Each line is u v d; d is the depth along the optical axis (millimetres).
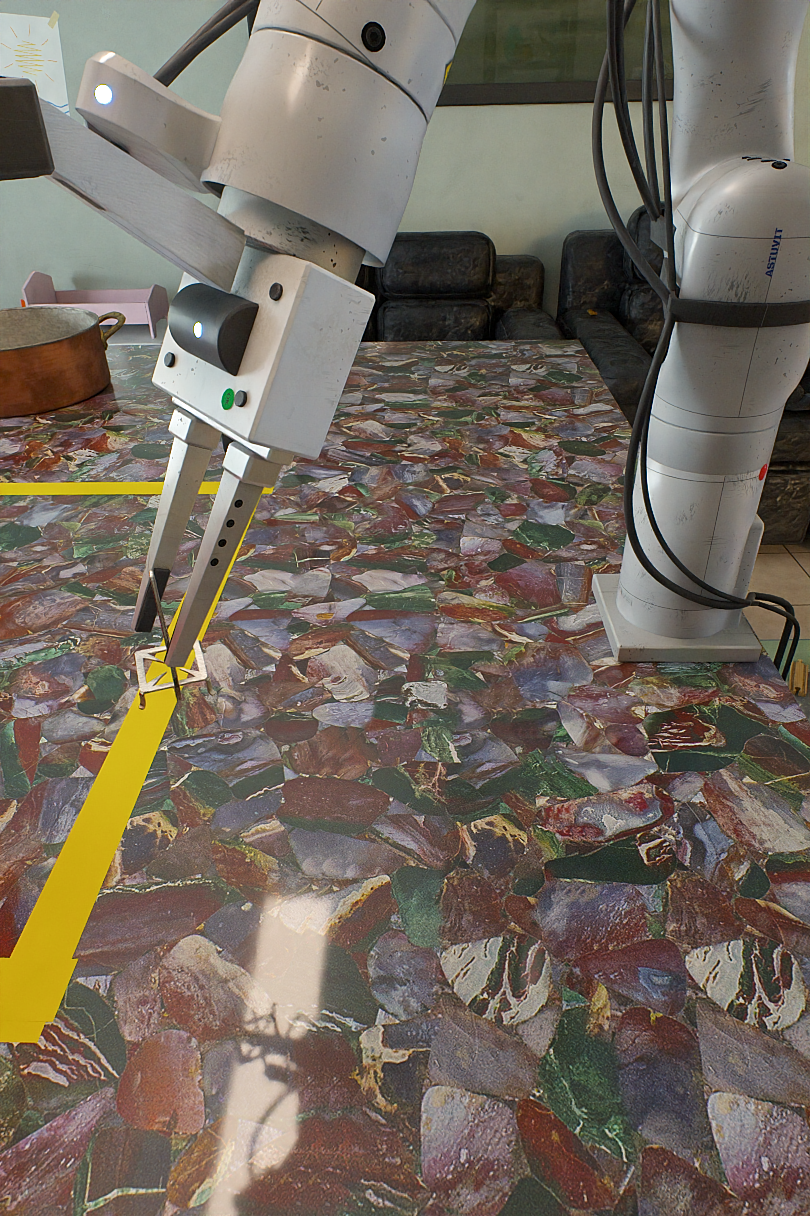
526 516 836
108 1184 327
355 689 598
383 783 515
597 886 445
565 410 1113
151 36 2472
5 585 738
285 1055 370
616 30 419
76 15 2445
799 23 452
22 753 546
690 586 590
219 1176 329
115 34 2470
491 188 2700
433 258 2549
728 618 622
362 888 447
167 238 258
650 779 514
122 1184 327
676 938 417
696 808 492
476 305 2643
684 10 447
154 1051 373
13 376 1101
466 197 2717
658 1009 385
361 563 759
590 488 892
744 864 456
